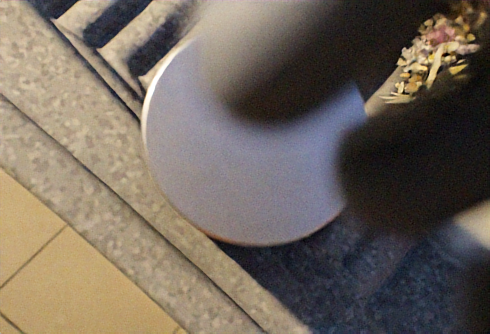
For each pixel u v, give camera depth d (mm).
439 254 208
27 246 834
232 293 192
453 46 208
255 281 194
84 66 197
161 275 177
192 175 142
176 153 142
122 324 837
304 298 196
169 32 204
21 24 196
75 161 181
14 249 830
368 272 202
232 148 145
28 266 830
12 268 826
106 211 178
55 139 191
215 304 179
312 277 198
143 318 844
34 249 835
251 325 181
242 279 193
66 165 178
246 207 143
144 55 201
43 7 198
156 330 844
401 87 214
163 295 176
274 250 197
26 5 197
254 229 142
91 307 834
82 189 178
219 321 178
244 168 145
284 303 195
